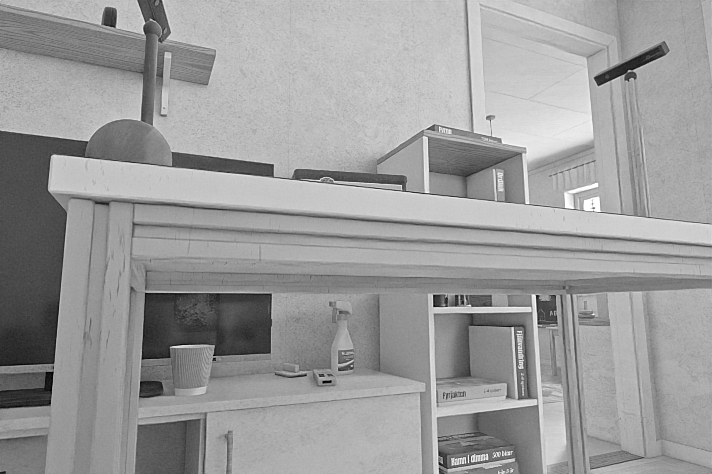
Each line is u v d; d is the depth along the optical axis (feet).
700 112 7.021
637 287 3.528
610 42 8.115
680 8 7.375
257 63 5.364
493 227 1.423
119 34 4.139
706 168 6.903
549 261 1.531
